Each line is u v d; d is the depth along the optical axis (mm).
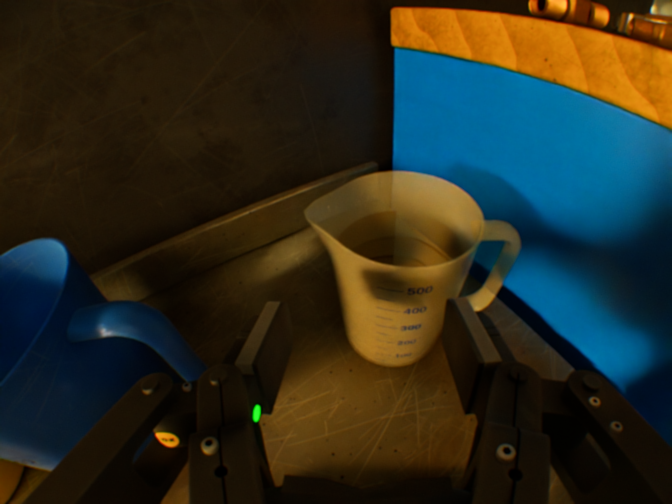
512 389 60
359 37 264
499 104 201
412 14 220
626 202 144
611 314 178
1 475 131
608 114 133
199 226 285
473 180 263
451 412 188
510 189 229
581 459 54
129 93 198
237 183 303
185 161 260
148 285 281
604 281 177
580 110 148
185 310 273
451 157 275
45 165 189
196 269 302
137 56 184
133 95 201
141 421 57
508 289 275
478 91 212
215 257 306
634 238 146
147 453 66
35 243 127
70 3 133
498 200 246
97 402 107
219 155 274
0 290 125
